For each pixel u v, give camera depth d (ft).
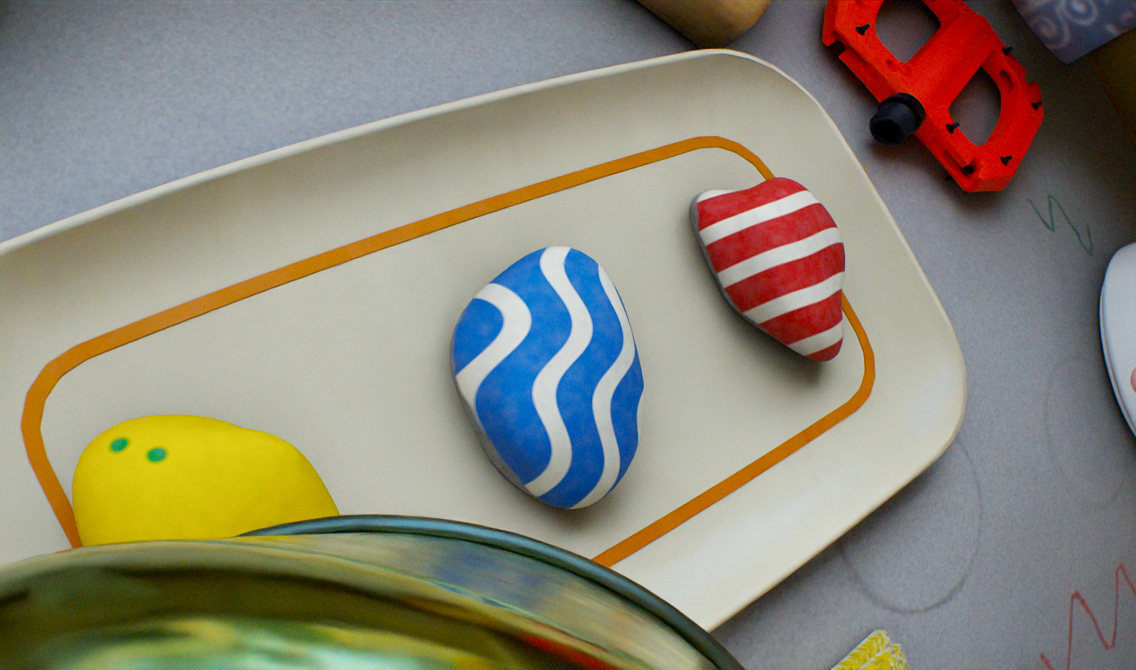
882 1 1.015
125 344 0.573
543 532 0.671
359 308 0.657
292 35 0.708
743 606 0.675
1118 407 1.109
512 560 0.241
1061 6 0.973
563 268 0.654
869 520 0.832
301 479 0.530
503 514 0.661
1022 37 1.304
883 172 0.990
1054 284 1.104
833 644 0.775
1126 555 1.036
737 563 0.716
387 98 0.731
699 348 0.781
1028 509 0.952
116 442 0.497
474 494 0.656
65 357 0.551
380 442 0.636
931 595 0.845
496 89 0.782
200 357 0.595
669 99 0.834
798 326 0.750
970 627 0.861
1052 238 1.136
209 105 0.659
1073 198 1.205
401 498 0.631
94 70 0.622
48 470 0.526
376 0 0.755
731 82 0.867
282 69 0.696
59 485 0.527
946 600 0.853
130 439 0.500
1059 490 0.990
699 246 0.798
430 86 0.753
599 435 0.634
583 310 0.643
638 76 0.793
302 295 0.640
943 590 0.855
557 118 0.764
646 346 0.757
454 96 0.761
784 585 0.768
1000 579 0.900
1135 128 1.518
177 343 0.590
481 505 0.656
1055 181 1.192
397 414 0.648
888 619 0.812
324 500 0.544
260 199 0.626
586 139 0.786
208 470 0.494
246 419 0.598
